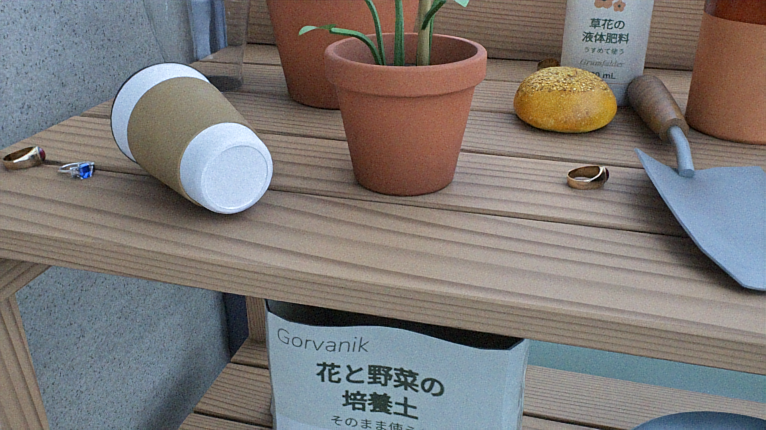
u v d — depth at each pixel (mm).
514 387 513
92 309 687
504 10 679
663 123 461
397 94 365
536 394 800
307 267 335
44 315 623
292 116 540
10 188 419
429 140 388
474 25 693
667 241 358
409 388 519
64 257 366
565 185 421
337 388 536
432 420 525
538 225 374
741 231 359
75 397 677
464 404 512
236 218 382
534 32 680
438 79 364
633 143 485
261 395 799
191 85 396
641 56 545
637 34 536
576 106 490
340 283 326
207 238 362
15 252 374
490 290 316
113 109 410
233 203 373
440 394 514
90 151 474
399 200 404
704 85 493
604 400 791
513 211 389
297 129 513
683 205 375
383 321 659
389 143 387
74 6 616
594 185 411
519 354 500
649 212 388
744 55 464
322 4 506
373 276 327
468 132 506
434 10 363
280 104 568
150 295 782
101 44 656
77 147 481
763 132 476
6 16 545
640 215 385
